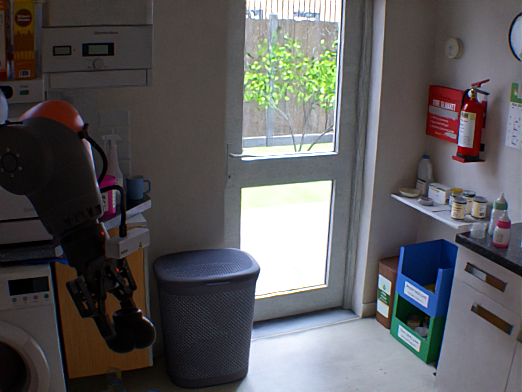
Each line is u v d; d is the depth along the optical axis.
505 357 2.103
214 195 2.907
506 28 2.680
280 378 2.861
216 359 2.725
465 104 2.844
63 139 0.826
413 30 3.112
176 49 2.635
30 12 1.868
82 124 0.888
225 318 2.771
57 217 0.833
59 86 2.151
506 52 2.702
